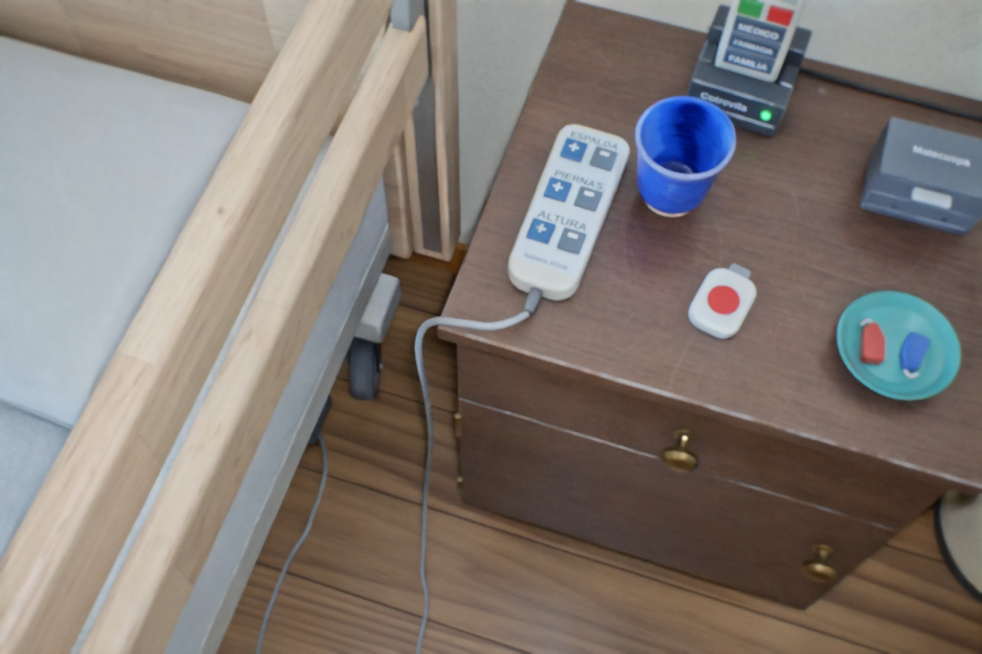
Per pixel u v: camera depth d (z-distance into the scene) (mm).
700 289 897
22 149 976
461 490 1264
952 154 909
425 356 1568
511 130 1307
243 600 1396
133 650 701
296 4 997
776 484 975
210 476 751
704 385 868
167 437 656
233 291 692
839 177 968
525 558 1428
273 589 1404
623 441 1001
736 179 965
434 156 1158
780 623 1391
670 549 1223
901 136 918
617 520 1195
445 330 890
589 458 1064
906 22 984
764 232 939
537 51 1172
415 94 989
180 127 1027
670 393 864
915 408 860
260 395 804
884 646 1379
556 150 951
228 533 991
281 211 736
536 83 1015
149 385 612
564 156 945
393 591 1404
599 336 888
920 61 1017
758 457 938
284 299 812
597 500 1160
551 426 1026
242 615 1387
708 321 880
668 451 925
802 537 1065
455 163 1213
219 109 1052
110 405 599
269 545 1431
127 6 1082
